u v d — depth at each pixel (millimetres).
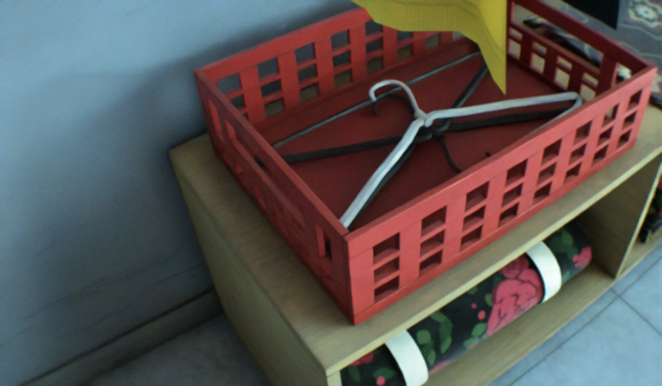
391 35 845
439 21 338
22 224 752
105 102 729
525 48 855
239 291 799
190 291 1024
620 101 652
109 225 844
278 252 671
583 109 611
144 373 1008
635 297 1046
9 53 612
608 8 346
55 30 633
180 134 827
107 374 1007
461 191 559
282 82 787
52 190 753
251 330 875
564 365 965
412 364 815
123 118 759
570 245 936
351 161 755
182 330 1059
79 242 828
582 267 963
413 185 719
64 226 797
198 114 825
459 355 874
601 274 1004
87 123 731
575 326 1018
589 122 642
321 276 617
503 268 905
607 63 729
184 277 996
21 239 764
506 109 811
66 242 814
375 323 598
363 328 594
